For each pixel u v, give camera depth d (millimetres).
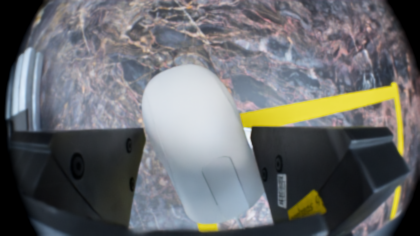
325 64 220
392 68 236
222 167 110
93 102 196
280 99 212
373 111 225
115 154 75
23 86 148
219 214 113
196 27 209
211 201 110
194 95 111
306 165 60
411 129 237
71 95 194
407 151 233
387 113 228
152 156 199
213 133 109
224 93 120
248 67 211
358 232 216
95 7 200
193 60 207
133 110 200
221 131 111
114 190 69
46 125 188
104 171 62
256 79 211
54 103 191
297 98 214
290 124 212
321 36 222
